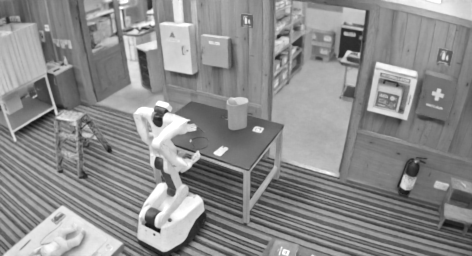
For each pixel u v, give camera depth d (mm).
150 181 3874
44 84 5433
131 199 3606
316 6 7181
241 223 3281
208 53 3720
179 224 2877
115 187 3781
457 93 2574
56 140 3847
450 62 2474
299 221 3268
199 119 3572
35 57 4608
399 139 3135
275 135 3261
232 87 3905
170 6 3736
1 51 4028
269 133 3296
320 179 3816
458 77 2501
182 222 2893
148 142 2846
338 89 5950
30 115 4974
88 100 5595
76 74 5428
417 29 2517
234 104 3200
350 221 3215
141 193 3693
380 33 2727
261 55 3492
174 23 3746
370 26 2730
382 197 3480
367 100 3130
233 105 3198
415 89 2801
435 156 2996
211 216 3377
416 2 2399
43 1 4928
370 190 3596
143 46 5771
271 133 3295
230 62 3692
